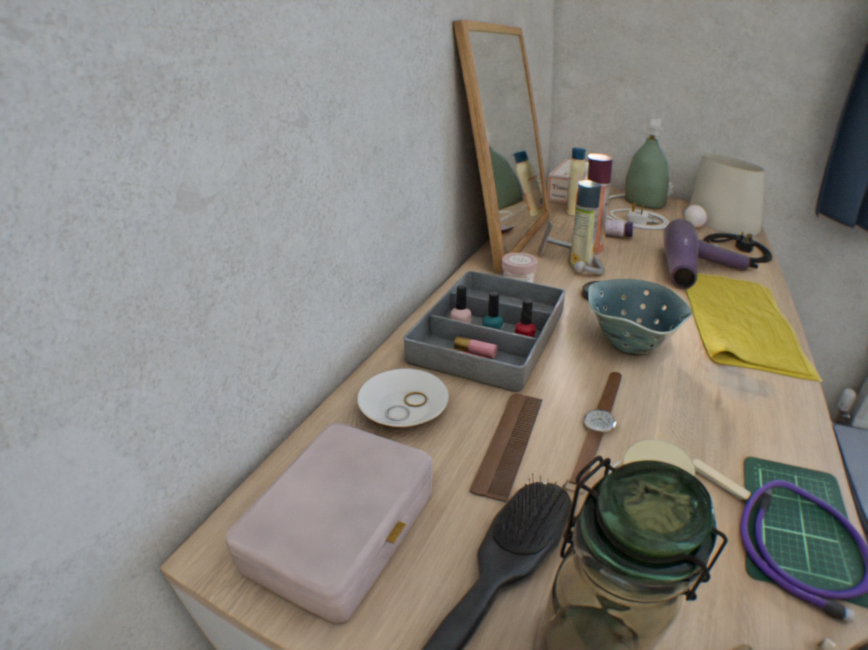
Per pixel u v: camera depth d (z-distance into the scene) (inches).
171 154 15.11
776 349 28.60
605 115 56.13
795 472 19.82
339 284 26.19
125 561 16.18
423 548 18.34
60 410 13.14
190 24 13.96
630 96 53.63
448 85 32.18
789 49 42.36
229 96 16.61
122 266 14.46
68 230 12.34
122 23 11.77
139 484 16.57
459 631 14.66
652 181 50.83
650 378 26.84
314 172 22.25
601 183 38.22
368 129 25.22
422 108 29.77
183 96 14.79
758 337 29.90
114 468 15.42
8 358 11.27
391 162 28.05
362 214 26.65
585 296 34.43
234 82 16.61
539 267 39.08
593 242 37.75
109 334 14.51
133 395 15.83
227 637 17.77
